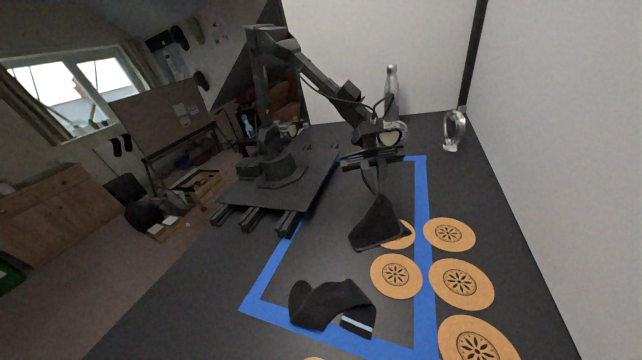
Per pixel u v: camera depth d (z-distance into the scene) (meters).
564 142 0.323
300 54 0.497
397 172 0.690
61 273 1.877
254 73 0.549
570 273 0.296
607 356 0.237
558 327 0.299
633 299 0.214
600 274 0.251
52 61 2.330
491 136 0.614
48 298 1.653
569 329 0.292
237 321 0.419
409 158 0.739
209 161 3.308
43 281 1.847
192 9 2.311
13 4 1.995
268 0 1.986
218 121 3.378
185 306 0.476
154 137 2.345
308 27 0.986
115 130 2.736
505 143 0.522
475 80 0.806
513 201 0.466
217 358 0.374
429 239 0.460
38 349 1.300
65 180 2.109
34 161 2.169
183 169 3.259
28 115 2.004
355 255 0.476
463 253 0.419
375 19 0.877
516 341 0.298
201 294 0.492
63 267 1.945
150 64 3.039
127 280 1.600
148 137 2.289
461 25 0.795
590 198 0.271
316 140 1.081
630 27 0.233
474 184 0.563
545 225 0.355
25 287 1.840
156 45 2.818
